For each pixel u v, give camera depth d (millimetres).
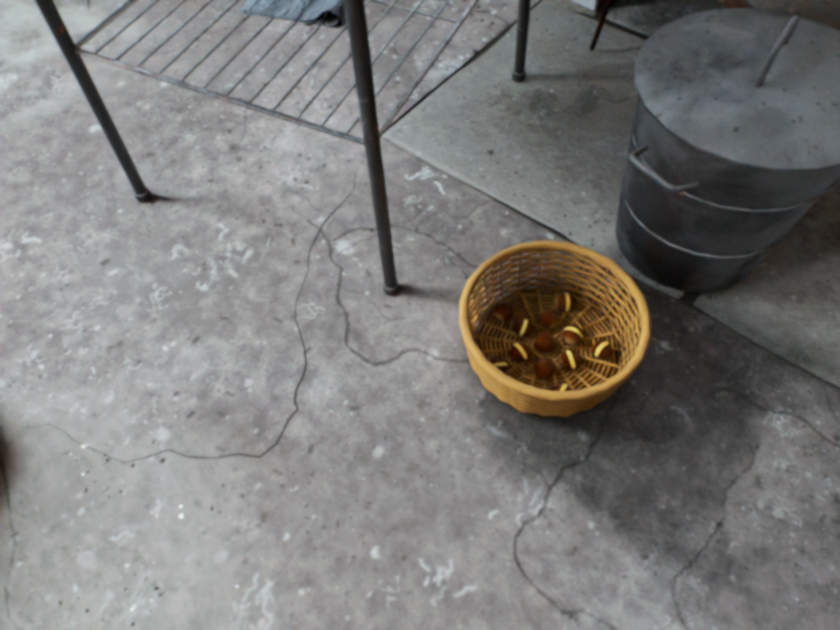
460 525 773
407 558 754
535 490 794
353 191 1079
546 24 1325
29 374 901
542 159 1112
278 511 787
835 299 939
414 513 782
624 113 1171
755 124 704
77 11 1381
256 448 832
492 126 1162
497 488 797
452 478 805
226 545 767
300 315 944
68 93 1234
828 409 847
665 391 865
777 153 694
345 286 971
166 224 1048
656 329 919
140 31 1339
